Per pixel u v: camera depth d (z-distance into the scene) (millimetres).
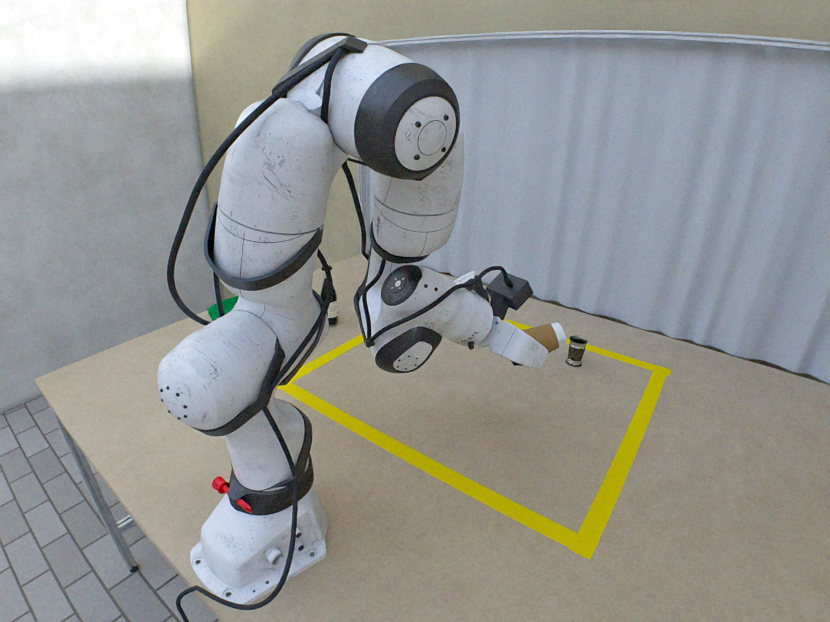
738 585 600
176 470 818
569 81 1255
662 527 710
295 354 544
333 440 911
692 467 833
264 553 611
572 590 617
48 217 2095
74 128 2070
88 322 2412
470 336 732
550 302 1647
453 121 400
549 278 1515
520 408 1012
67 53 1923
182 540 681
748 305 1155
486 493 790
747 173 1061
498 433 936
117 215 2388
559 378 1120
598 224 1354
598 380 1112
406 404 1023
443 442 911
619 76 1170
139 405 992
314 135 399
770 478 793
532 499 776
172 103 2445
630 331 1350
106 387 1049
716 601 581
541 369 1158
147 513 723
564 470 838
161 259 2679
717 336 1251
